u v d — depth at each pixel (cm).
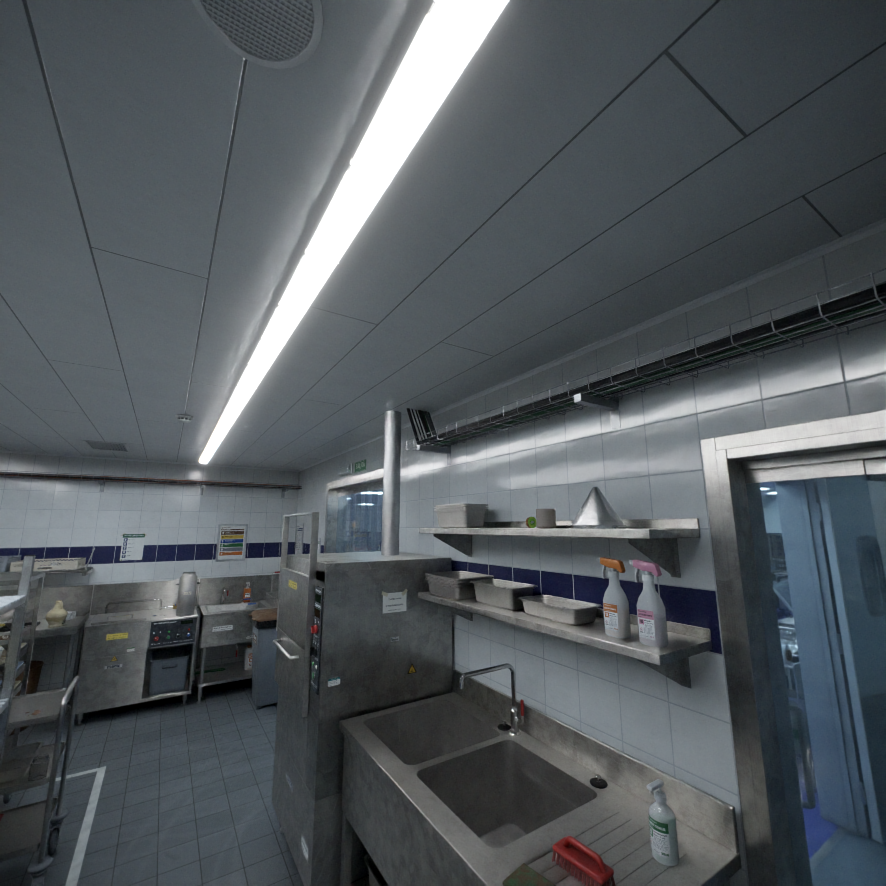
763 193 104.6
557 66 75.6
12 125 86.4
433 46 65.3
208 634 466.9
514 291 148.0
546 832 134.6
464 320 168.7
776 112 84.1
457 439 259.9
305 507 569.4
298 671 234.2
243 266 133.4
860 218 113.2
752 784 126.8
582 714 179.1
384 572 240.2
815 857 241.7
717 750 136.0
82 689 405.8
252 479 580.9
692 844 129.4
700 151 92.8
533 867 120.8
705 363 140.5
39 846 216.9
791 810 129.3
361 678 224.5
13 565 411.5
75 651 459.6
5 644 261.8
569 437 199.2
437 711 235.2
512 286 144.9
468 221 113.9
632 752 159.4
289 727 250.3
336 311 161.4
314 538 237.3
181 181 100.5
